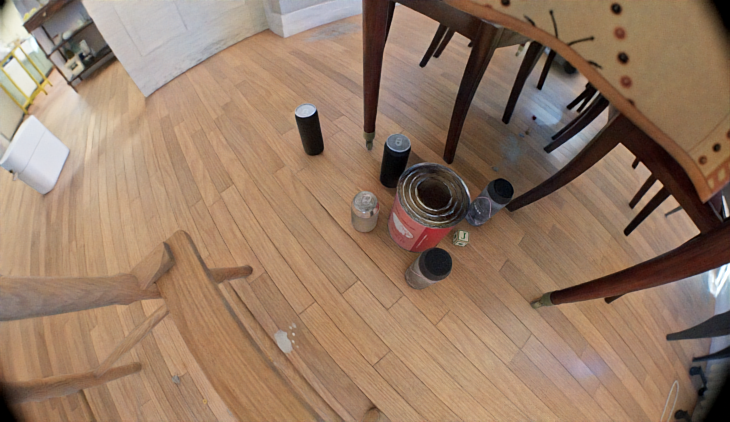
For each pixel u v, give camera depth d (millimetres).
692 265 133
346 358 466
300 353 469
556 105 915
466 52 1098
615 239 582
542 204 649
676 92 61
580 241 585
